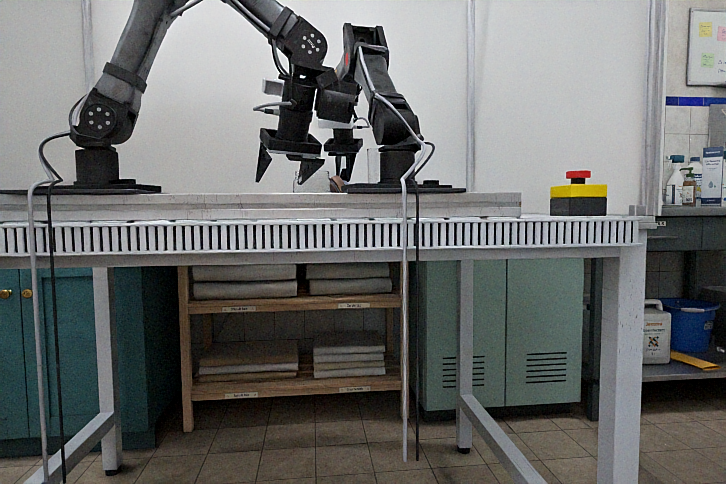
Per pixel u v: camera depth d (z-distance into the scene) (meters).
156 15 0.723
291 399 2.167
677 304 2.430
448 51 1.619
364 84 0.896
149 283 1.703
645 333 2.053
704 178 2.008
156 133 1.539
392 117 0.773
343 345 1.996
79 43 1.454
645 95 0.748
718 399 2.126
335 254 0.712
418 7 1.598
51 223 0.604
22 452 1.674
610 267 0.787
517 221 0.695
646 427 1.861
